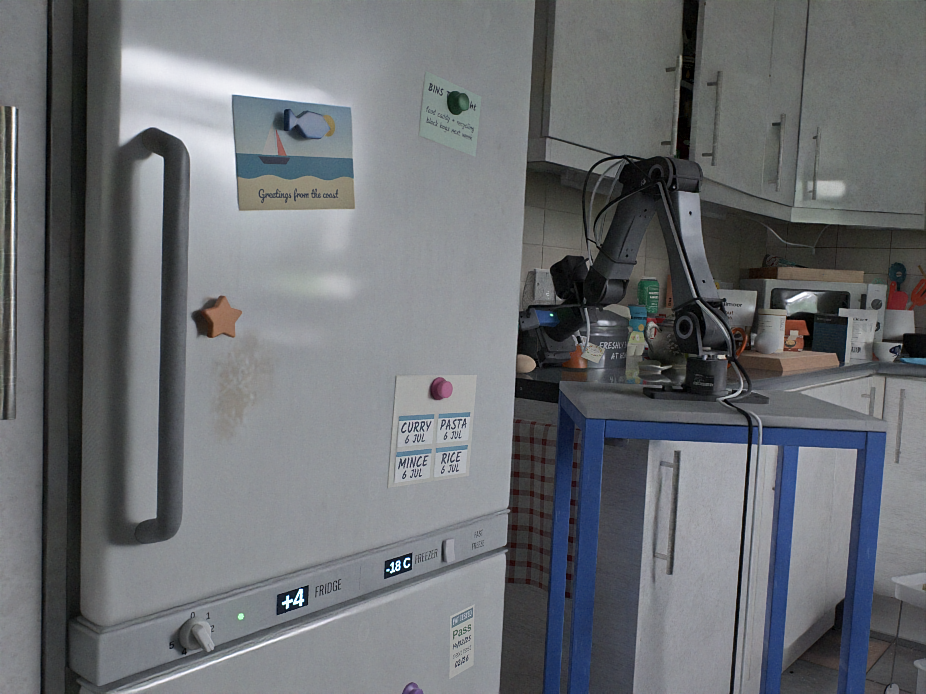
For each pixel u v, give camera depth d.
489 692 1.192
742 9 2.417
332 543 0.937
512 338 1.163
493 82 1.085
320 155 0.876
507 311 1.149
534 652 1.796
